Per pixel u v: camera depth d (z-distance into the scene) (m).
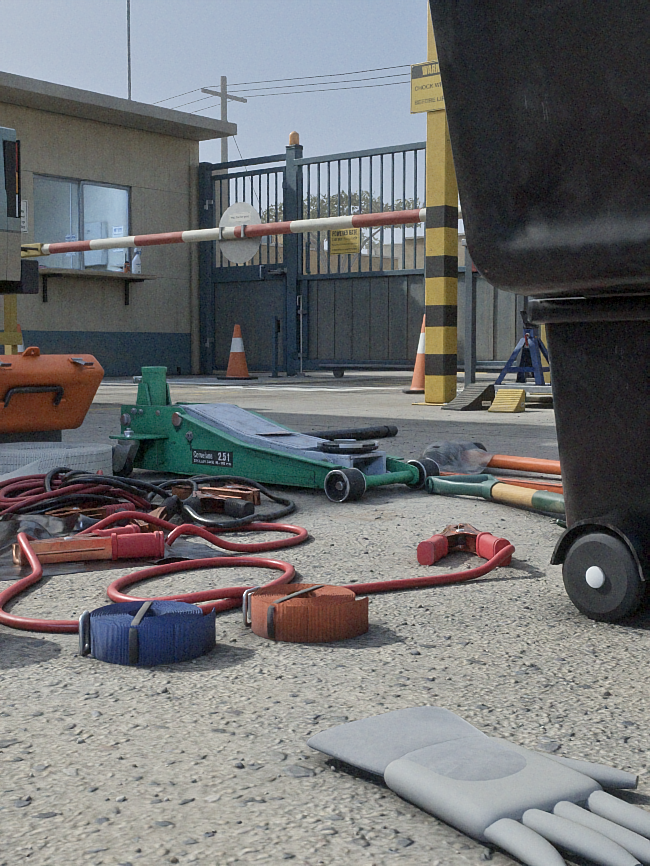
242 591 1.202
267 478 2.226
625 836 0.606
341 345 10.791
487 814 0.625
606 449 1.143
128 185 11.381
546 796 0.648
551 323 1.177
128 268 11.230
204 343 12.078
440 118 5.462
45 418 2.430
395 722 0.769
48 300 10.692
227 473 2.298
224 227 7.447
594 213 1.013
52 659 1.004
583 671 0.967
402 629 1.112
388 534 1.683
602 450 1.147
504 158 1.070
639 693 0.906
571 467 1.180
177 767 0.745
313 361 10.989
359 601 1.085
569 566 1.165
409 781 0.679
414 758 0.702
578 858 0.612
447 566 1.435
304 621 1.060
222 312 11.947
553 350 1.181
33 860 0.609
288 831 0.646
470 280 5.408
